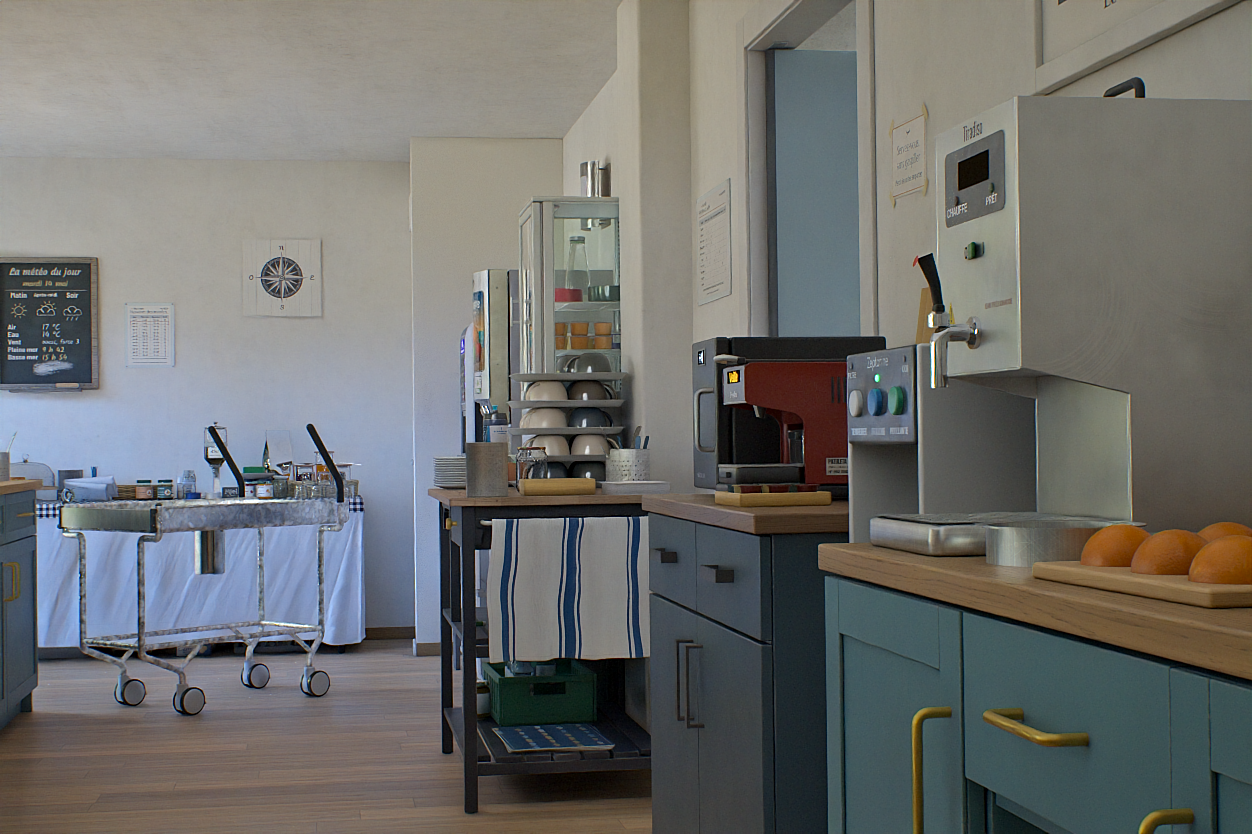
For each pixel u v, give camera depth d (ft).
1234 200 6.612
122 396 29.919
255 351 30.277
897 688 6.474
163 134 27.730
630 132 19.084
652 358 18.595
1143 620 4.445
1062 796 4.996
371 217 30.617
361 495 30.532
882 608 6.573
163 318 30.022
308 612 28.388
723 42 17.114
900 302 11.951
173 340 30.045
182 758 19.237
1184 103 6.585
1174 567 4.908
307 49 21.856
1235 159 6.615
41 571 27.725
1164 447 6.556
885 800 6.628
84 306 29.804
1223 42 7.640
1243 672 3.962
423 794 17.115
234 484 30.195
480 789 17.325
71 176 29.831
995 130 6.688
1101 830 4.746
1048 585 5.218
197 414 30.111
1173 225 6.573
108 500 28.743
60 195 29.799
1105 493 6.748
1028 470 7.696
